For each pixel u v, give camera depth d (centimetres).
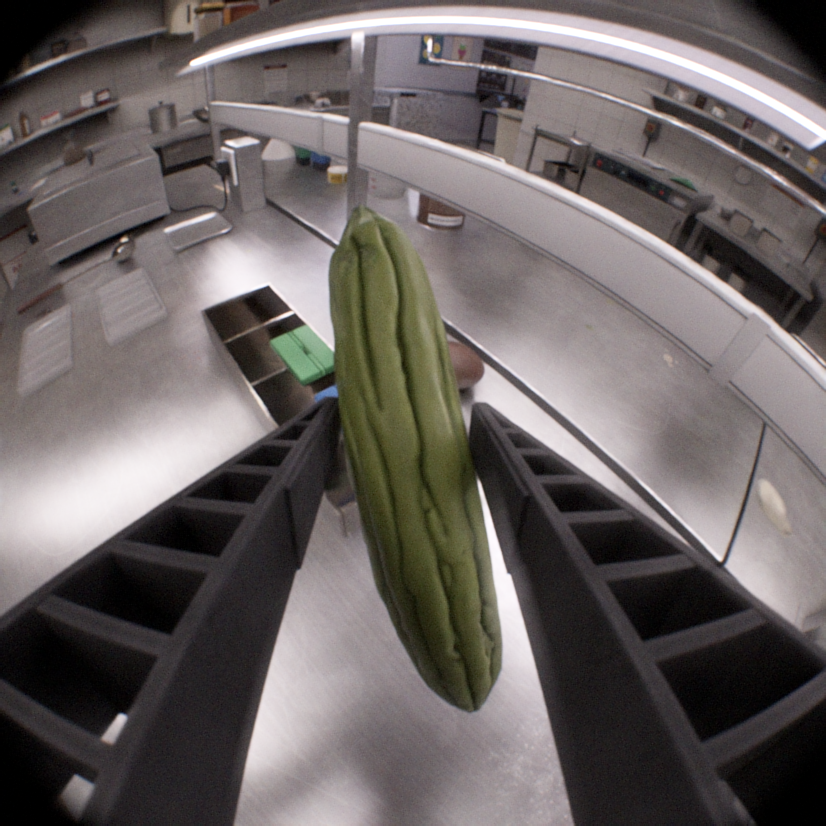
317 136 58.2
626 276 32.7
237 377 39.3
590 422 45.8
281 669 25.4
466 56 407.2
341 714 23.7
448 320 55.6
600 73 199.7
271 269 60.7
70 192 51.8
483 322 56.3
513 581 6.7
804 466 45.6
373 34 37.9
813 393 21.5
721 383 29.1
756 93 11.8
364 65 41.5
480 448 10.0
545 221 36.6
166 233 68.4
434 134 366.6
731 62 9.5
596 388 50.0
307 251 65.5
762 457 45.6
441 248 70.8
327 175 97.7
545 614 5.0
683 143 188.8
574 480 6.6
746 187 170.1
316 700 24.2
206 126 174.4
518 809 19.0
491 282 64.4
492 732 23.6
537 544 5.7
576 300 64.7
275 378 37.7
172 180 96.8
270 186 89.7
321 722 23.1
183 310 51.9
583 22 14.7
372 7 20.9
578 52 27.4
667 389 52.2
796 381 22.6
